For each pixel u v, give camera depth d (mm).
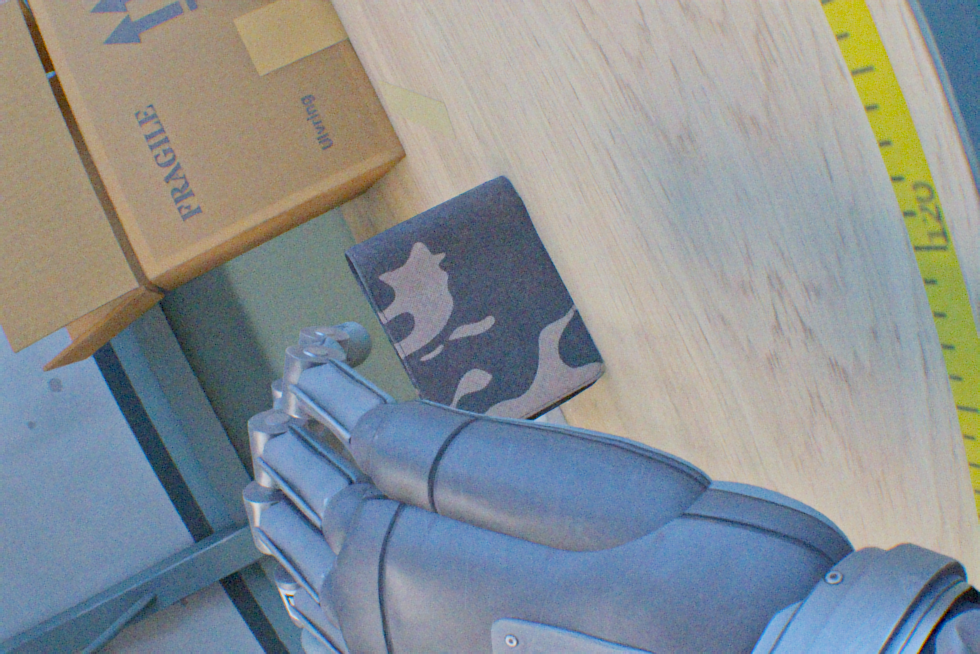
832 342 262
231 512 886
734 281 301
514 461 174
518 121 403
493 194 445
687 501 160
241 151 566
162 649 902
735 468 369
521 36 355
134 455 884
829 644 127
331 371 221
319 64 579
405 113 554
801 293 266
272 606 937
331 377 219
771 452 332
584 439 175
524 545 172
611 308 413
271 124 572
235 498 887
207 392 904
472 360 438
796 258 260
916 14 168
